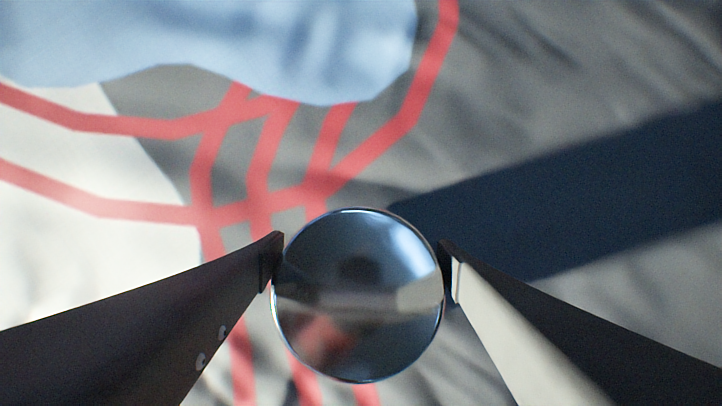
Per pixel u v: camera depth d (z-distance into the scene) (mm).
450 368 180
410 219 186
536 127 191
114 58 193
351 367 115
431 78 193
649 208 187
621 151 190
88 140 189
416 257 118
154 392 56
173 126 190
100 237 184
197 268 92
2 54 192
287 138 189
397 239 119
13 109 190
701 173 189
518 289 89
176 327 65
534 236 186
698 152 190
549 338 65
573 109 191
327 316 116
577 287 183
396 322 116
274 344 180
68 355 52
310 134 190
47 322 61
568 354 60
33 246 184
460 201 187
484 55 194
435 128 190
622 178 188
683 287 184
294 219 186
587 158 189
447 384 179
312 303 116
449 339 181
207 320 75
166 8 195
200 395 178
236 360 179
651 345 63
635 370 55
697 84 193
